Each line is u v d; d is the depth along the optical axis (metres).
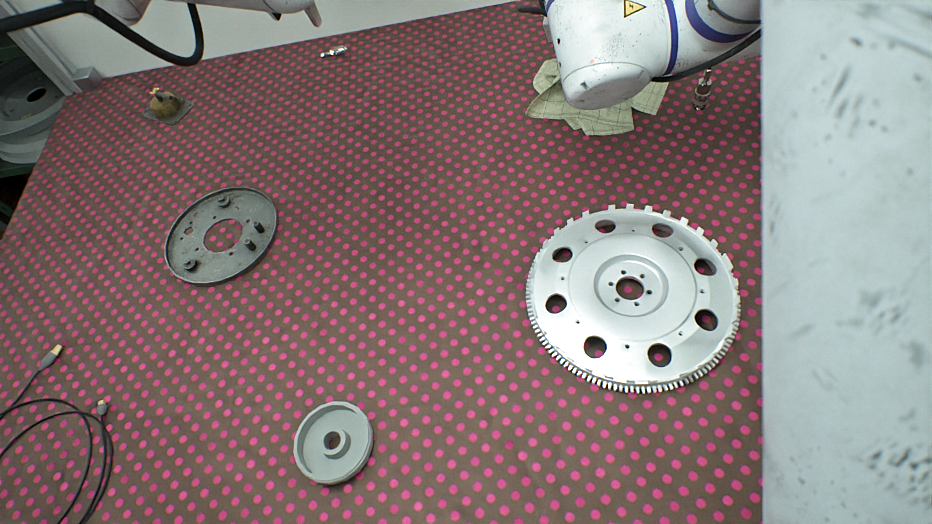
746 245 0.814
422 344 0.809
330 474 0.725
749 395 0.703
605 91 0.659
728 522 0.633
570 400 0.733
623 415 0.713
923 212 0.153
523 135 0.995
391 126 1.059
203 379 0.833
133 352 0.877
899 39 0.143
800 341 0.201
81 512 0.754
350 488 0.717
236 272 0.915
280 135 1.093
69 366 0.882
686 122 0.954
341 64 1.181
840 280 0.178
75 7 0.330
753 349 0.732
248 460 0.757
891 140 0.153
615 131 0.965
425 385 0.775
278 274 0.915
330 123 1.089
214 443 0.777
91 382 0.860
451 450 0.723
